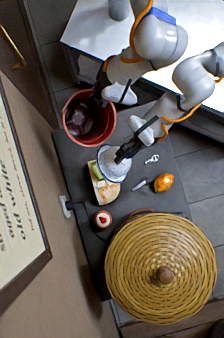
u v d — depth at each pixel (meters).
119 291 0.907
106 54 1.336
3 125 0.598
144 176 1.339
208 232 1.852
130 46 0.605
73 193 1.347
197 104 0.710
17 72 1.013
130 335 1.797
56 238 0.869
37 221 0.643
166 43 0.561
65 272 0.858
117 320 1.871
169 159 1.336
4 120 0.615
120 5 1.220
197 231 0.908
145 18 0.561
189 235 0.896
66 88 1.865
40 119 1.195
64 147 1.346
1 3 1.150
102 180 1.250
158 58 0.587
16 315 0.451
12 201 0.521
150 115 0.784
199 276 0.888
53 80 1.864
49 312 0.611
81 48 1.339
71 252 1.037
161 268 0.862
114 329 1.640
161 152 1.336
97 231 1.347
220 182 1.848
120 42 1.335
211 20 1.325
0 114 0.600
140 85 1.657
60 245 0.895
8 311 0.429
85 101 1.004
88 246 1.348
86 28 1.337
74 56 1.506
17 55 0.858
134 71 0.656
